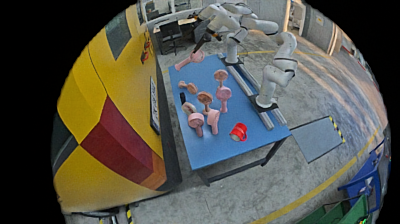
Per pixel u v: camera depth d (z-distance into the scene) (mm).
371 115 2040
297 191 1485
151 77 941
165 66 2550
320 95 2133
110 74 343
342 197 1383
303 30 3365
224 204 1469
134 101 563
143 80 738
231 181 1569
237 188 1535
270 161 1649
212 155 885
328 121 1885
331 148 1689
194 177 1598
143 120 645
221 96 866
